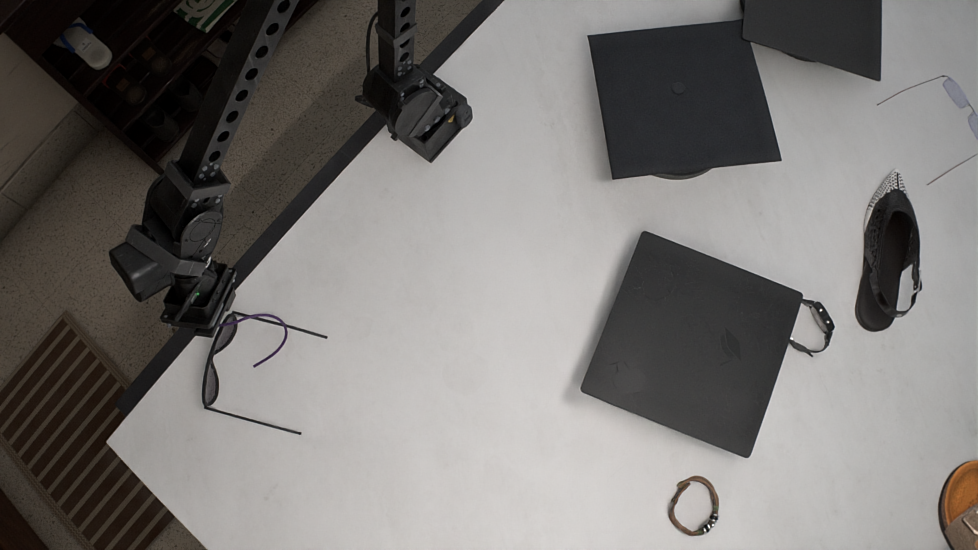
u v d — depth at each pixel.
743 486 0.992
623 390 0.952
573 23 1.209
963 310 1.037
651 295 0.984
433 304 1.092
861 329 1.041
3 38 1.733
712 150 1.017
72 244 2.140
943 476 0.972
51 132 2.079
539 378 1.053
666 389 0.950
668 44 1.079
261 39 0.712
